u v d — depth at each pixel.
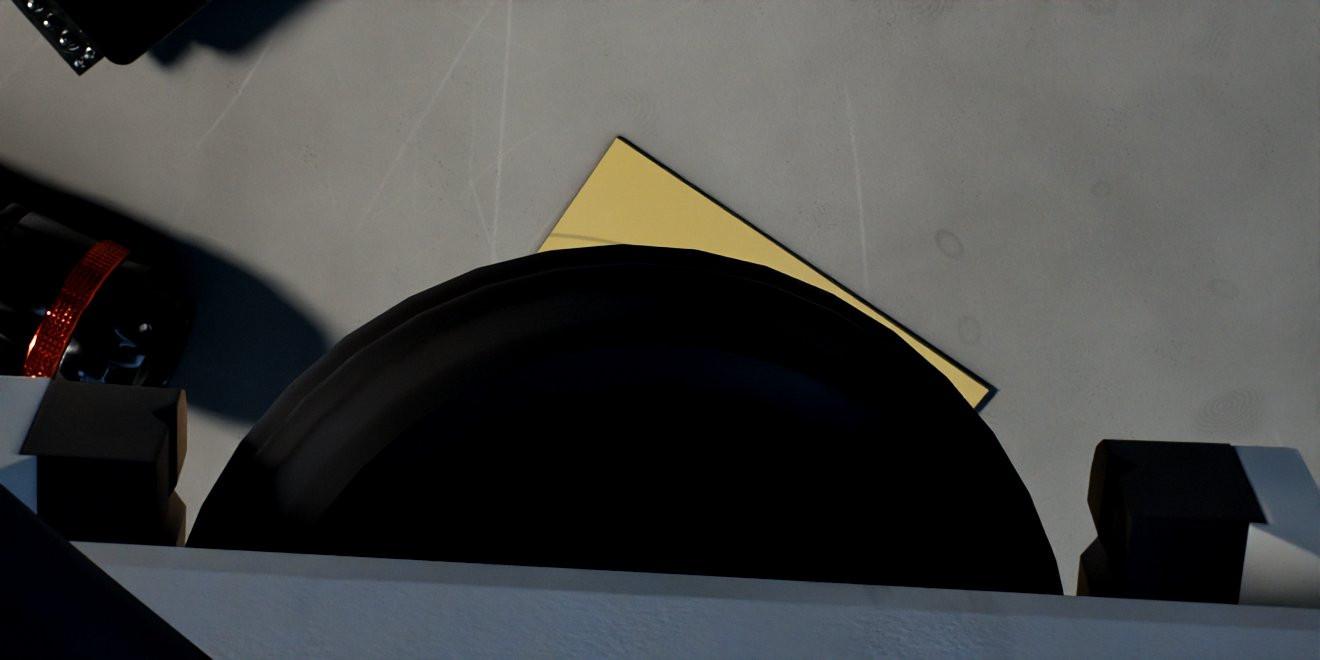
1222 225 0.498
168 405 0.233
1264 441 0.515
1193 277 0.504
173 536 0.238
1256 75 0.484
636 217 0.526
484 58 0.520
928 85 0.500
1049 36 0.490
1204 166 0.494
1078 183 0.501
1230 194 0.495
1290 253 0.497
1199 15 0.482
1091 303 0.512
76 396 0.233
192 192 0.550
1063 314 0.514
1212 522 0.225
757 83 0.508
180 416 0.236
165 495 0.229
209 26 0.532
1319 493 0.230
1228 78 0.485
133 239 0.558
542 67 0.518
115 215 0.557
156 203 0.553
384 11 0.521
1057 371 0.520
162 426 0.229
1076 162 0.500
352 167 0.538
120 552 0.189
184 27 0.533
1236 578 0.227
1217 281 0.503
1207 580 0.227
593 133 0.522
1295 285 0.500
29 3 0.523
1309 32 0.478
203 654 0.079
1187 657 0.183
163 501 0.228
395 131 0.532
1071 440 0.525
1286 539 0.222
